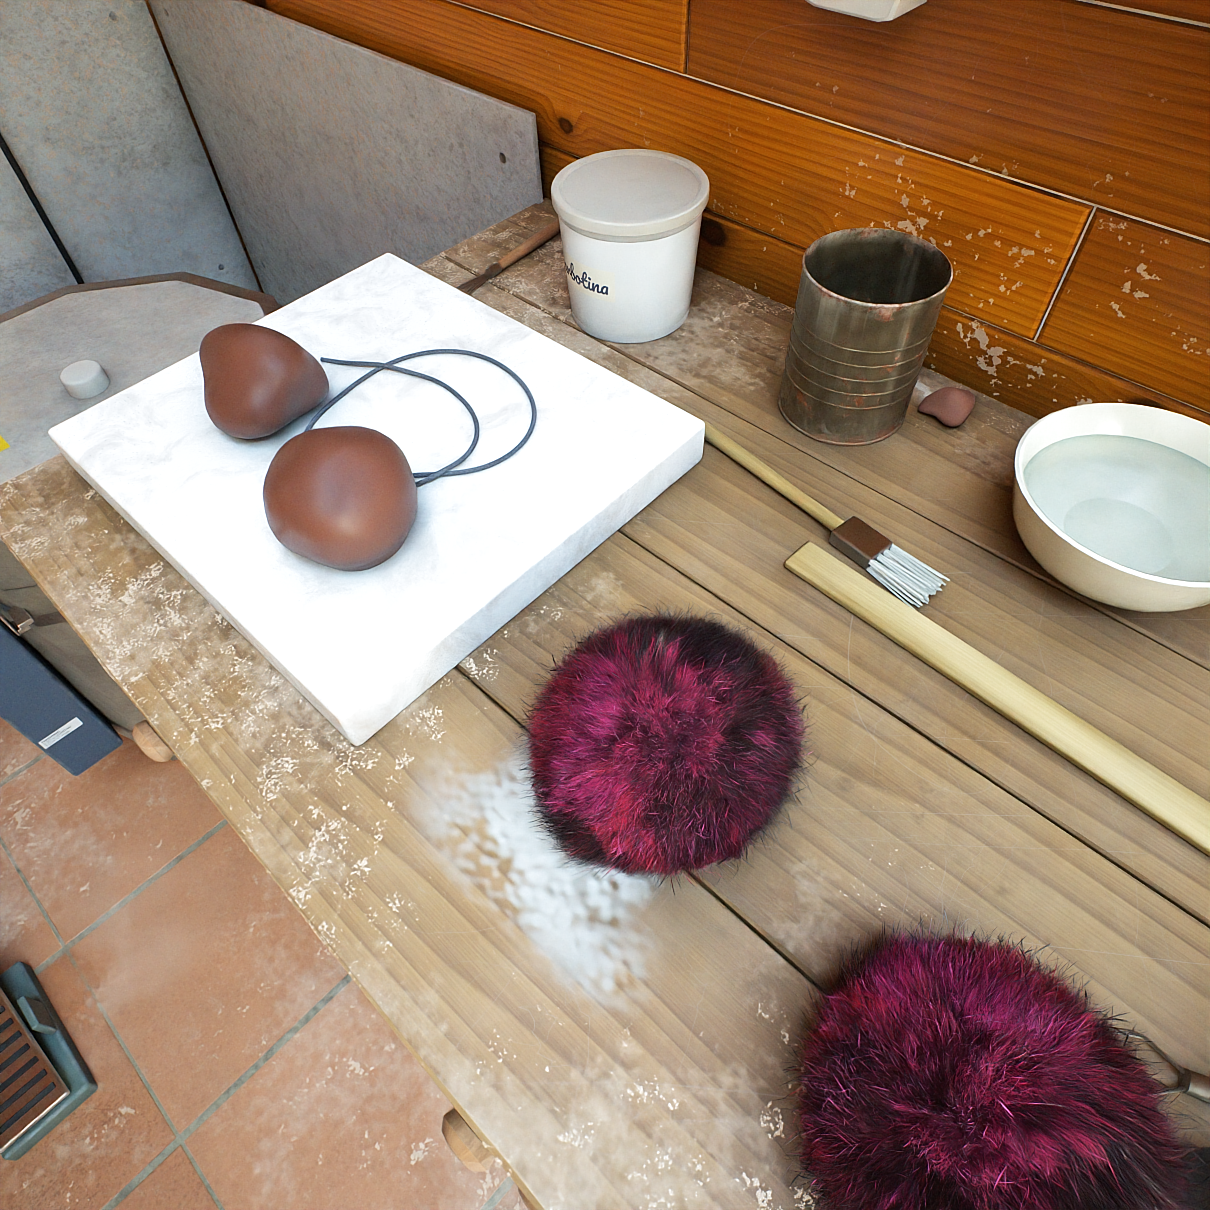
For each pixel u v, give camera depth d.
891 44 0.505
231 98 1.103
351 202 1.044
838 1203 0.264
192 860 1.227
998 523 0.518
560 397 0.556
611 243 0.578
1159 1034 0.340
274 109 1.040
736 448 0.555
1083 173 0.475
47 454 0.857
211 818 1.268
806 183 0.602
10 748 1.357
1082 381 0.547
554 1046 0.346
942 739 0.427
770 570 0.501
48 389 0.926
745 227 0.667
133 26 1.110
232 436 0.543
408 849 0.401
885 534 0.516
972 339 0.584
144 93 1.161
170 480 0.519
